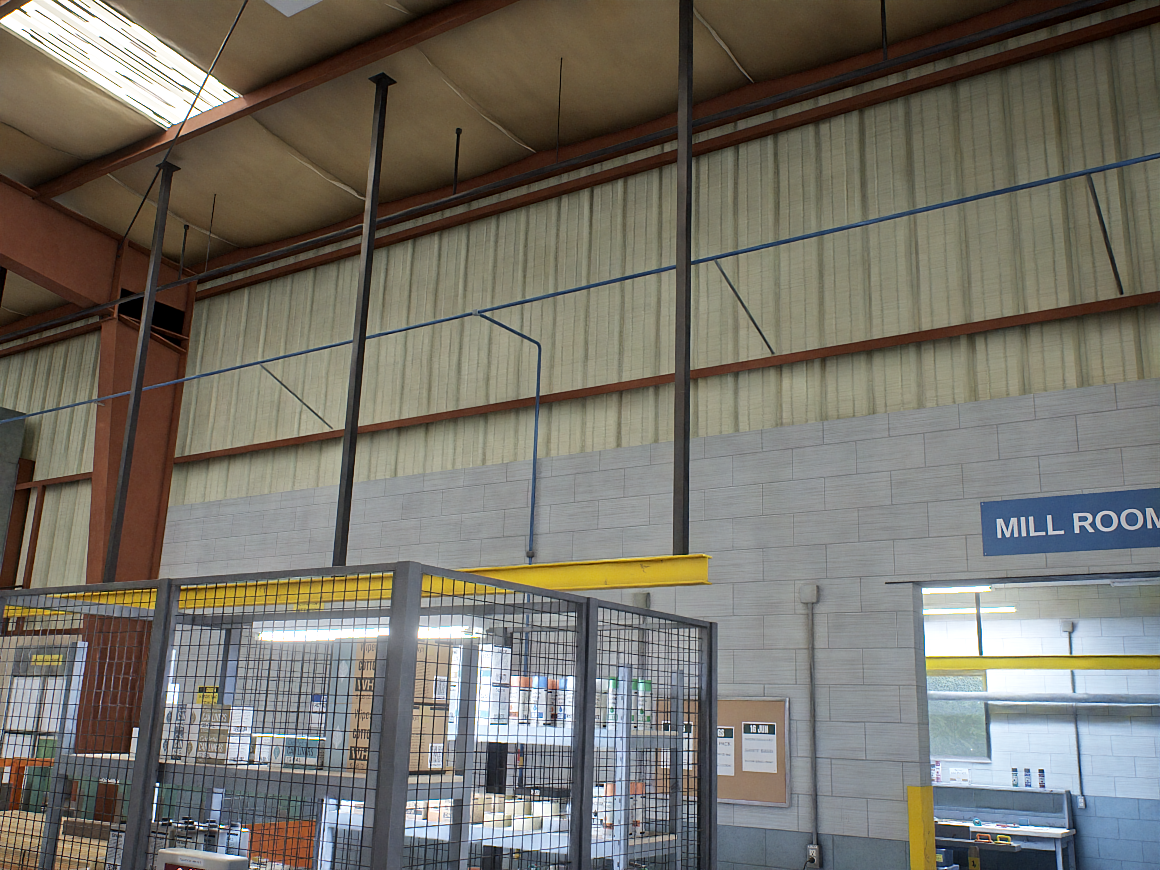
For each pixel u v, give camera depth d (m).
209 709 3.602
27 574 11.223
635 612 4.082
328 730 3.143
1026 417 5.966
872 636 6.164
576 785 3.647
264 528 9.320
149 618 4.832
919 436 6.278
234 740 3.544
